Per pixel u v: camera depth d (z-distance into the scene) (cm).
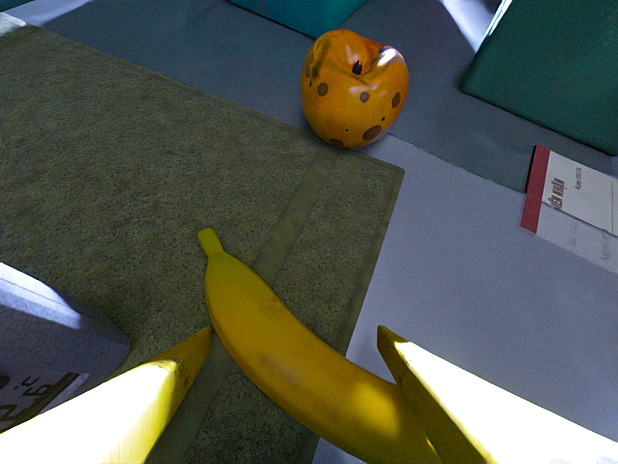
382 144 23.2
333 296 16.1
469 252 19.1
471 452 6.4
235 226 17.6
